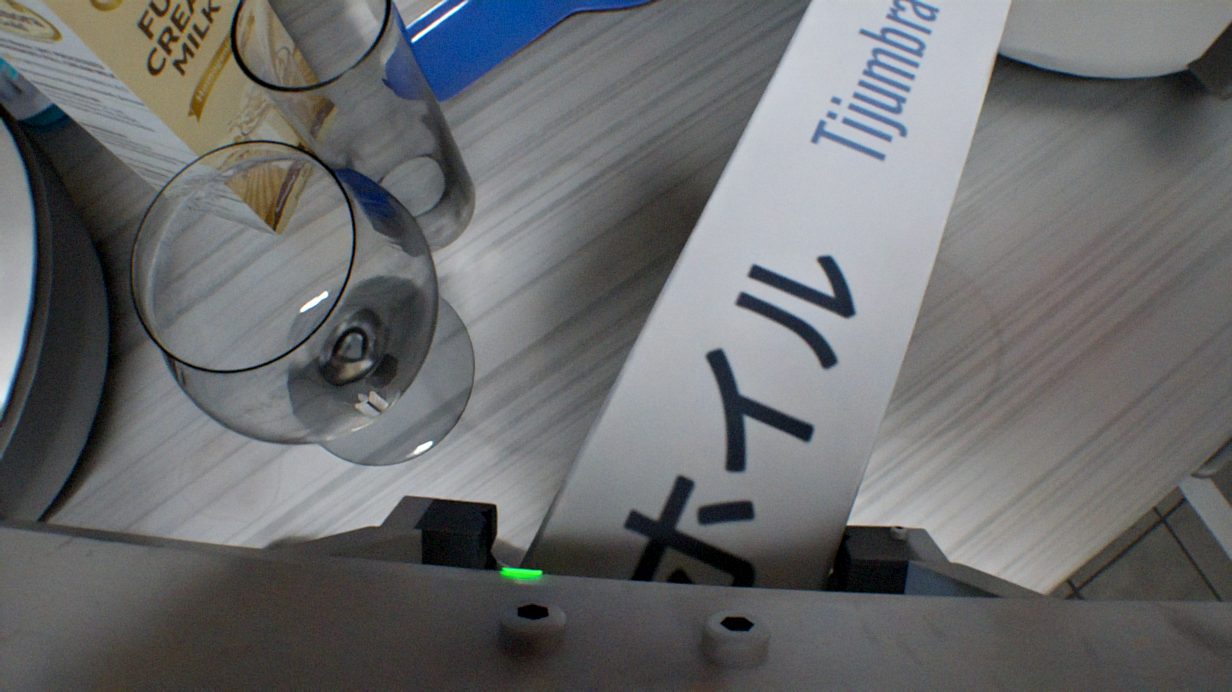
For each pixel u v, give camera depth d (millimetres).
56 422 376
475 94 484
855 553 135
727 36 482
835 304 159
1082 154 454
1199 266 436
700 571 135
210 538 439
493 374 448
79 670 73
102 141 415
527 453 438
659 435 145
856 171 173
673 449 144
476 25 485
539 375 447
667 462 143
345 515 437
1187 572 1151
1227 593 1140
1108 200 448
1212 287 433
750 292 158
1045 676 81
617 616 91
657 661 83
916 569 131
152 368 462
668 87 478
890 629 90
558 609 85
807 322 156
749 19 484
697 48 482
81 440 415
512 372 448
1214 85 417
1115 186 449
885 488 423
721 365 151
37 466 373
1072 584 1162
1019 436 424
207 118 380
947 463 423
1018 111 462
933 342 437
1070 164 453
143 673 74
